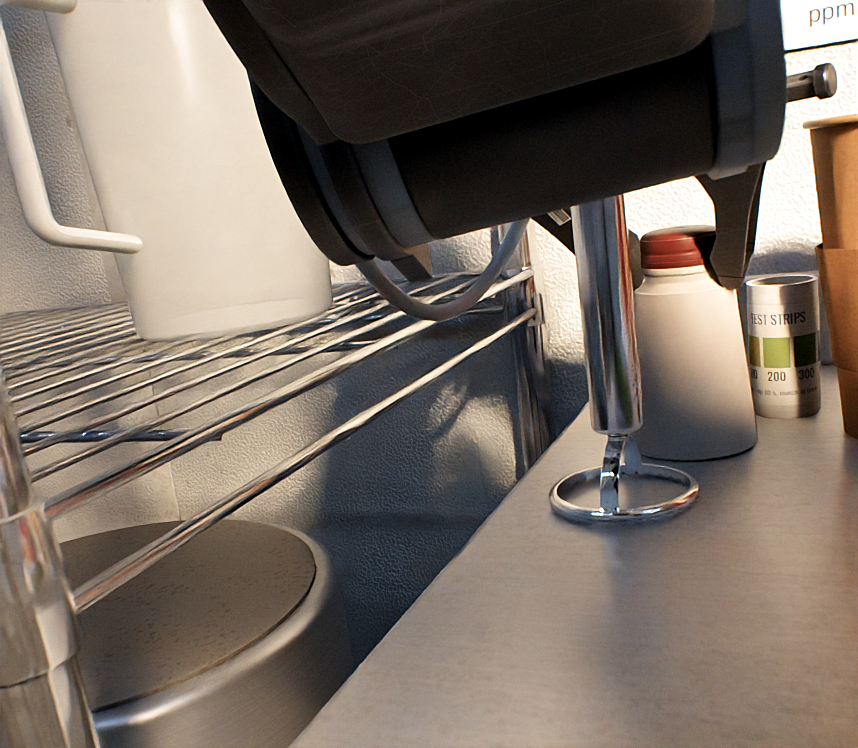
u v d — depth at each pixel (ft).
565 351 2.190
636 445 1.384
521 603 1.061
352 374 2.429
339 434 1.246
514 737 0.813
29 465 2.982
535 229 2.134
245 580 1.895
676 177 0.543
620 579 1.087
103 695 1.511
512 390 2.270
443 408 2.356
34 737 0.779
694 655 0.905
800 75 1.155
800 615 0.953
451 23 0.376
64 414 1.168
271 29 0.371
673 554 1.135
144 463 0.893
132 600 1.871
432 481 2.429
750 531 1.171
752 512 1.229
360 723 0.866
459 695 0.891
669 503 1.246
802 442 1.476
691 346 1.419
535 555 1.186
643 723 0.809
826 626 0.925
